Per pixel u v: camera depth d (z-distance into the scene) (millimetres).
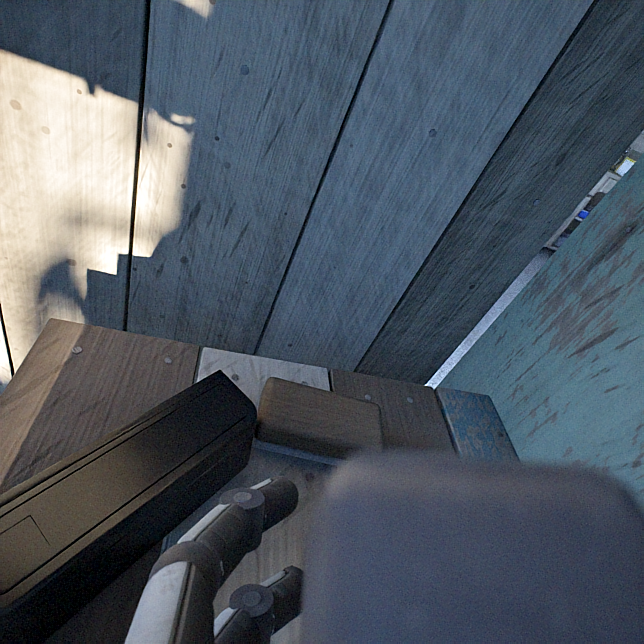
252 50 276
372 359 514
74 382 284
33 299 404
